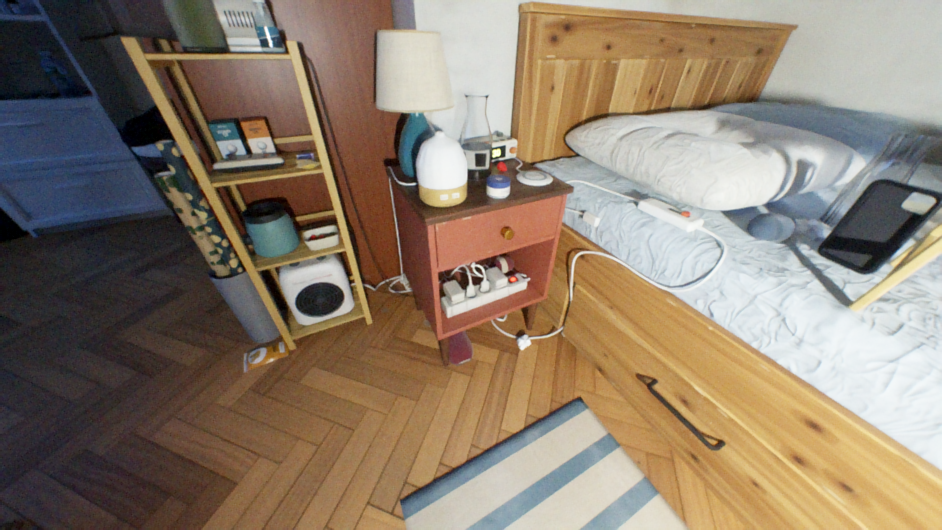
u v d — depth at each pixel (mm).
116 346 1043
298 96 872
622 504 699
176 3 546
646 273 736
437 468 756
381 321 1153
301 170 785
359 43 874
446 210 663
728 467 644
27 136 1411
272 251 873
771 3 1314
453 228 689
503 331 1116
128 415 852
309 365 992
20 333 1083
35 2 1250
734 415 601
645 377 785
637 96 1169
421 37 630
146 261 1444
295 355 1023
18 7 1278
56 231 1646
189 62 740
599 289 848
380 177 1103
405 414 865
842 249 574
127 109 1656
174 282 1322
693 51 1175
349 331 1111
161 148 698
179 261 1447
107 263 1427
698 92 1323
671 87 1230
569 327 1028
